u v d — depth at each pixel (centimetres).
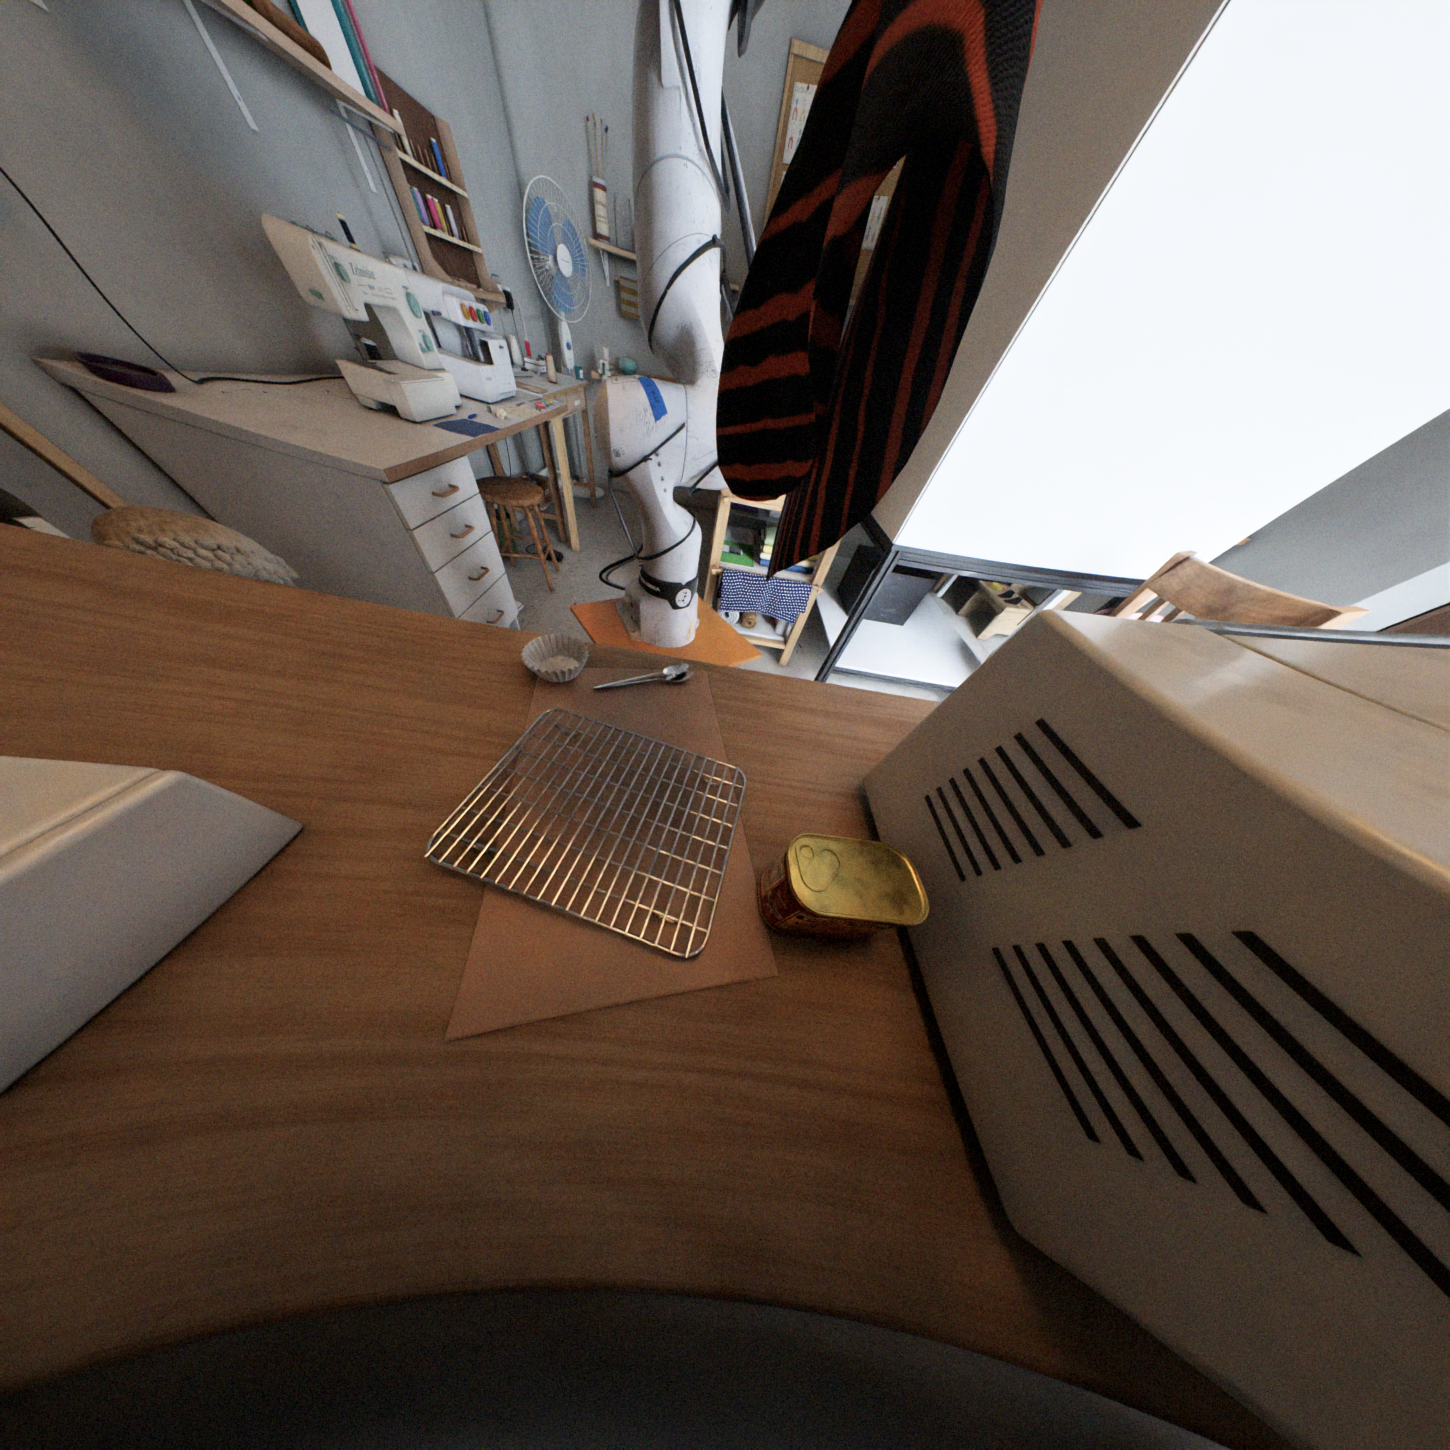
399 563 110.6
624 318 257.2
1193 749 15.2
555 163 223.7
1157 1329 15.8
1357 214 76.6
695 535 58.8
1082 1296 20.5
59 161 92.9
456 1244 18.0
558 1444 16.6
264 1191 18.5
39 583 40.9
